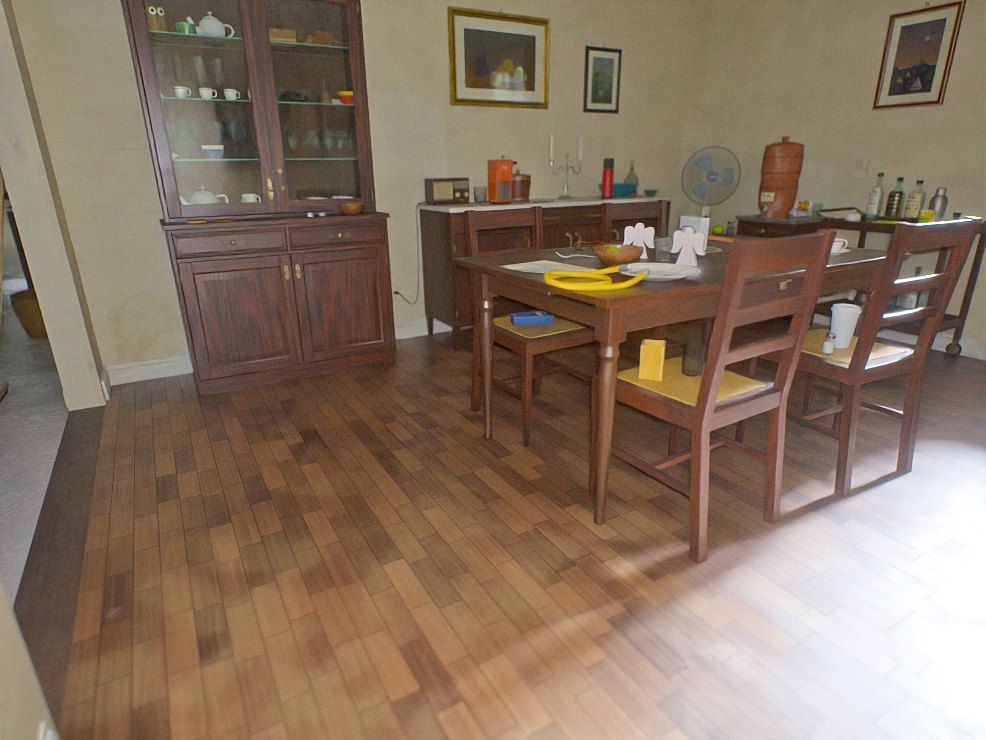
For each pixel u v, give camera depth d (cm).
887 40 345.2
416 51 344.1
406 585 160.2
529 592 156.9
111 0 269.3
